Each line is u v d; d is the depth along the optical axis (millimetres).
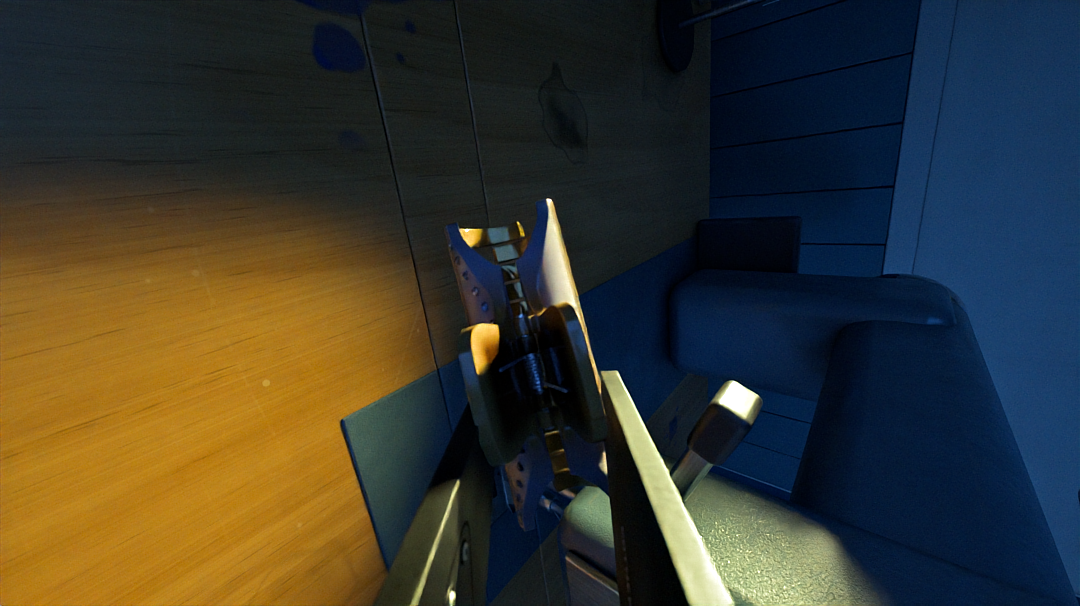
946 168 619
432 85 215
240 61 152
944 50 581
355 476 205
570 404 87
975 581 137
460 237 107
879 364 281
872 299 359
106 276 132
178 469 151
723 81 775
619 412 83
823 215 735
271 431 174
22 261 118
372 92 191
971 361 277
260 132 159
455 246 106
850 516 172
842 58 656
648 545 57
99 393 133
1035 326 608
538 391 96
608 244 372
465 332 81
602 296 371
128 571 143
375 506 215
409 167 210
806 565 149
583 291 348
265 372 169
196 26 142
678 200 486
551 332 88
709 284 456
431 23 211
